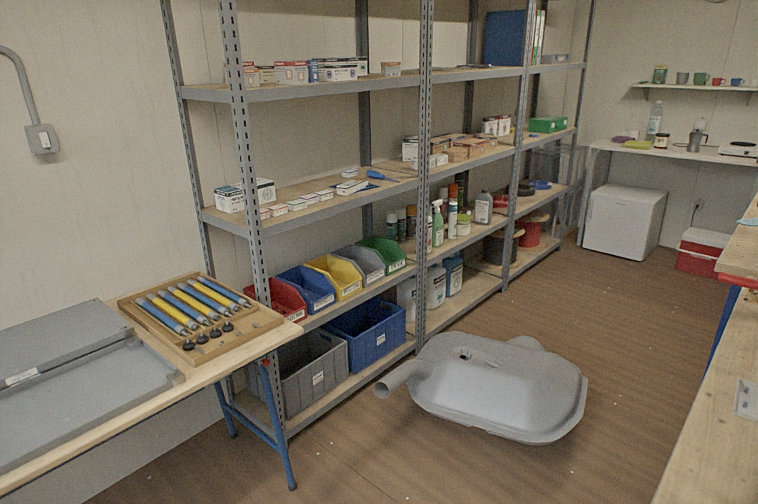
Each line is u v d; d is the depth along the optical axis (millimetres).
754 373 1158
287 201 1916
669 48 3753
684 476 885
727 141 3552
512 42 2974
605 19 3986
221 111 1918
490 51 3086
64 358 1359
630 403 2365
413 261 2610
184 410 2140
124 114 1653
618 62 4017
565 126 3572
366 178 2209
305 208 1926
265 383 1666
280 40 2038
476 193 3621
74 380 1325
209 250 2027
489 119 3272
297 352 2511
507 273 3428
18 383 1289
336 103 2360
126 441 1966
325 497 1895
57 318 1543
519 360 2108
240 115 1539
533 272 3755
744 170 3669
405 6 2552
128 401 1241
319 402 2260
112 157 1659
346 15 2270
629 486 1920
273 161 2166
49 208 1556
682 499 841
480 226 3075
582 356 2729
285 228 1798
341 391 2330
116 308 1699
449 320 2953
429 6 2090
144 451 2040
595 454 2073
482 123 3273
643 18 3808
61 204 1578
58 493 1809
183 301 1720
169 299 1703
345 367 2392
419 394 2124
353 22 2313
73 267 1653
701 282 3553
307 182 2306
